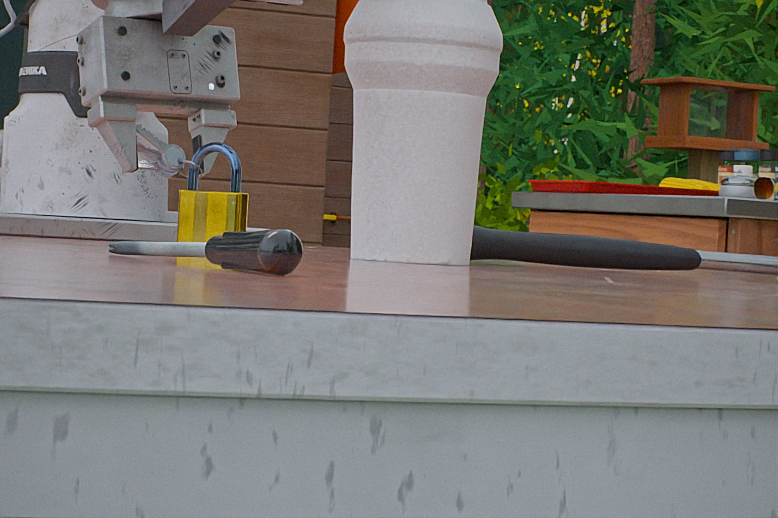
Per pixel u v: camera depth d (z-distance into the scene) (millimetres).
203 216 1305
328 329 633
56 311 601
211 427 631
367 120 1434
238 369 623
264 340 626
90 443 617
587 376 668
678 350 681
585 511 681
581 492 681
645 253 1549
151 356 612
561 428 677
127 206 1669
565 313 722
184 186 5074
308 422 643
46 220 1566
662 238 3614
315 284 868
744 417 703
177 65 1312
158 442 625
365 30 1421
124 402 620
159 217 1711
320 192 5217
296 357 630
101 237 1583
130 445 621
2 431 606
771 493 709
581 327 666
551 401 664
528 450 672
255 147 5142
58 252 1138
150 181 1700
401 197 1420
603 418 682
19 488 609
